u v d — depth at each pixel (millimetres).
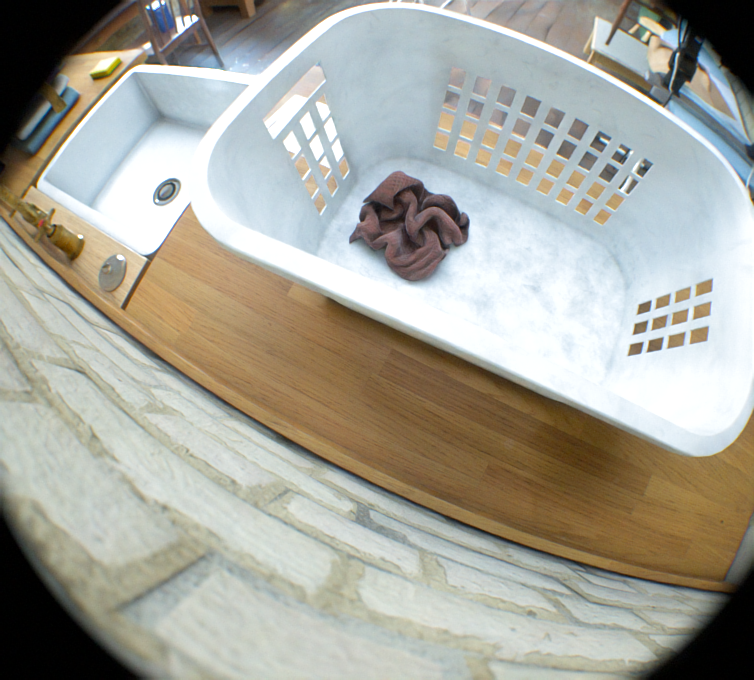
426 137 538
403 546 247
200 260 541
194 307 524
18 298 220
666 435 234
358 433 493
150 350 487
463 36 354
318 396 502
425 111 491
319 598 128
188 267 538
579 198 507
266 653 77
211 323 520
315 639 96
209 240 549
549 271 546
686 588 400
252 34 1903
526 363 244
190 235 551
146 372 357
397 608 140
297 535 181
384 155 572
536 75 364
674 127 318
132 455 152
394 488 421
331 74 377
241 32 1915
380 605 137
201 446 233
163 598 76
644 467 485
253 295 530
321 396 502
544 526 467
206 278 535
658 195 419
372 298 251
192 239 549
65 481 89
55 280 432
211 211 264
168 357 447
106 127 730
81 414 148
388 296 251
